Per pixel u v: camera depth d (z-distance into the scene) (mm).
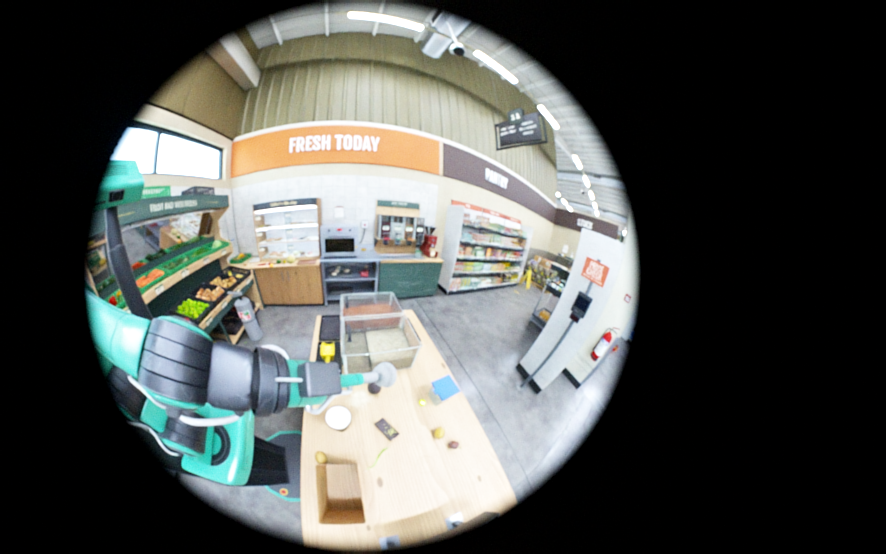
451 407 484
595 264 341
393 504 142
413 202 2641
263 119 1613
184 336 61
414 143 2135
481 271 3012
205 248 1477
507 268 3128
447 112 1877
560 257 3124
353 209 2583
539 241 3473
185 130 608
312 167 2183
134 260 449
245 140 1686
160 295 804
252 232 2466
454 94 1629
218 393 65
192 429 90
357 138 2031
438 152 2224
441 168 2392
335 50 998
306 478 224
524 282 3590
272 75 1120
